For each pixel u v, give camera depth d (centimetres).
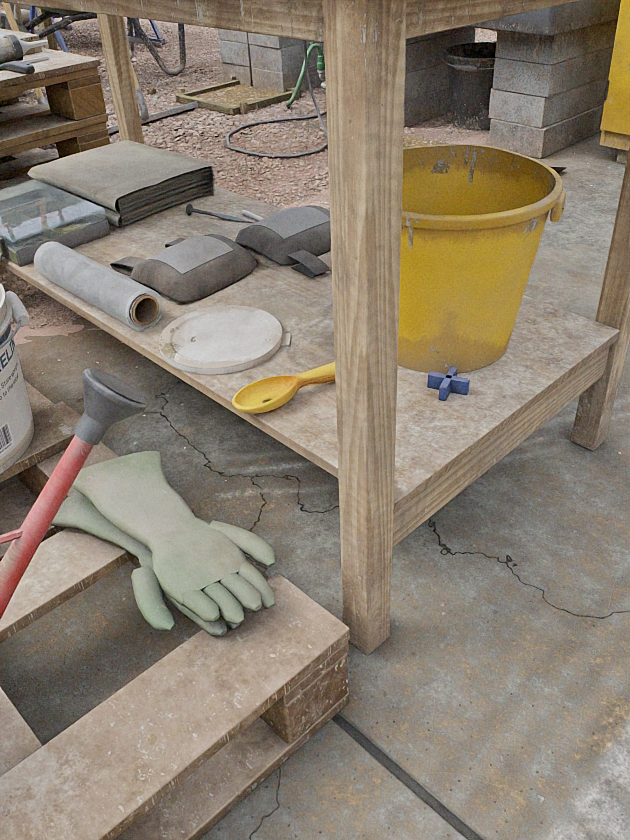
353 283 64.9
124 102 183.8
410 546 110.6
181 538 86.5
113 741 72.0
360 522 81.9
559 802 79.3
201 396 144.5
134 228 152.1
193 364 106.4
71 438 112.7
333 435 93.9
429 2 56.4
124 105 184.1
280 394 100.4
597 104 264.2
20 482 122.7
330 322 117.1
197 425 137.0
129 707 74.9
